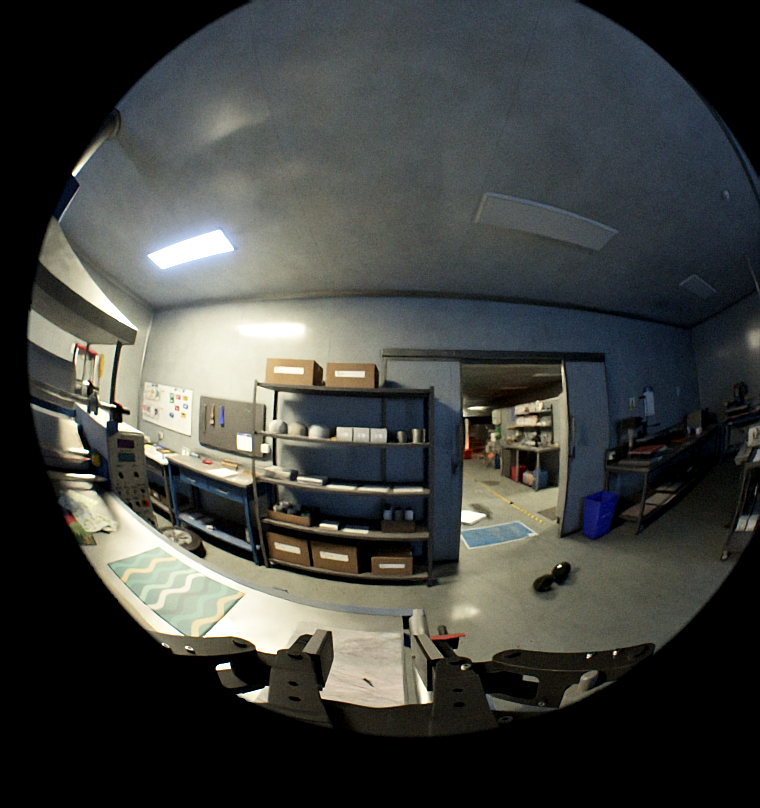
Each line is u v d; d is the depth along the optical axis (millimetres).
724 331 1995
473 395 12958
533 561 1676
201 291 2338
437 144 1045
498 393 12410
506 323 2729
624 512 1777
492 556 1960
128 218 846
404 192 1413
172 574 229
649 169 758
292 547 1553
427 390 1978
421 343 2608
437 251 2037
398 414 2353
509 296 2759
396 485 2015
